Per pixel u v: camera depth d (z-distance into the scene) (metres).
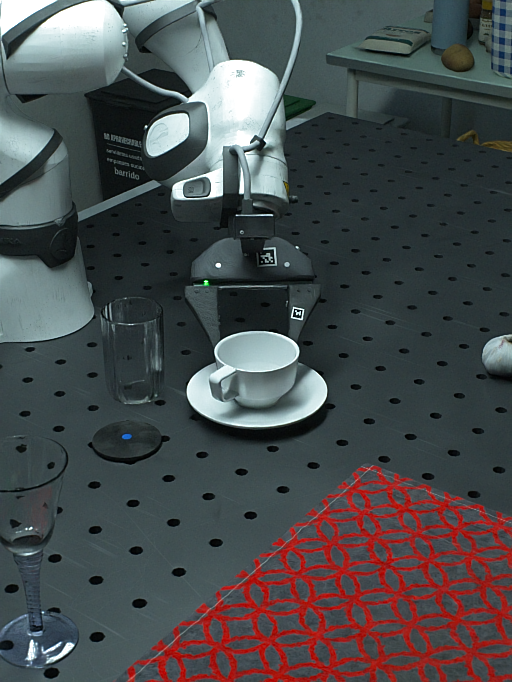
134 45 3.775
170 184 1.412
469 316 1.490
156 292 1.551
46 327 1.434
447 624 0.995
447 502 1.144
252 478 1.186
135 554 1.098
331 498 1.150
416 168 1.947
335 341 1.434
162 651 0.968
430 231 1.722
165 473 1.194
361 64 2.766
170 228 1.734
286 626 0.993
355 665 0.954
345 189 1.867
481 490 1.168
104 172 3.679
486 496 1.159
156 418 1.284
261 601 1.021
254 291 1.553
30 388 1.340
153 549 1.089
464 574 1.051
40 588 1.043
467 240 1.694
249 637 0.982
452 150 2.022
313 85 3.586
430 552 1.078
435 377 1.359
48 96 3.527
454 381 1.351
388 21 3.359
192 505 1.148
